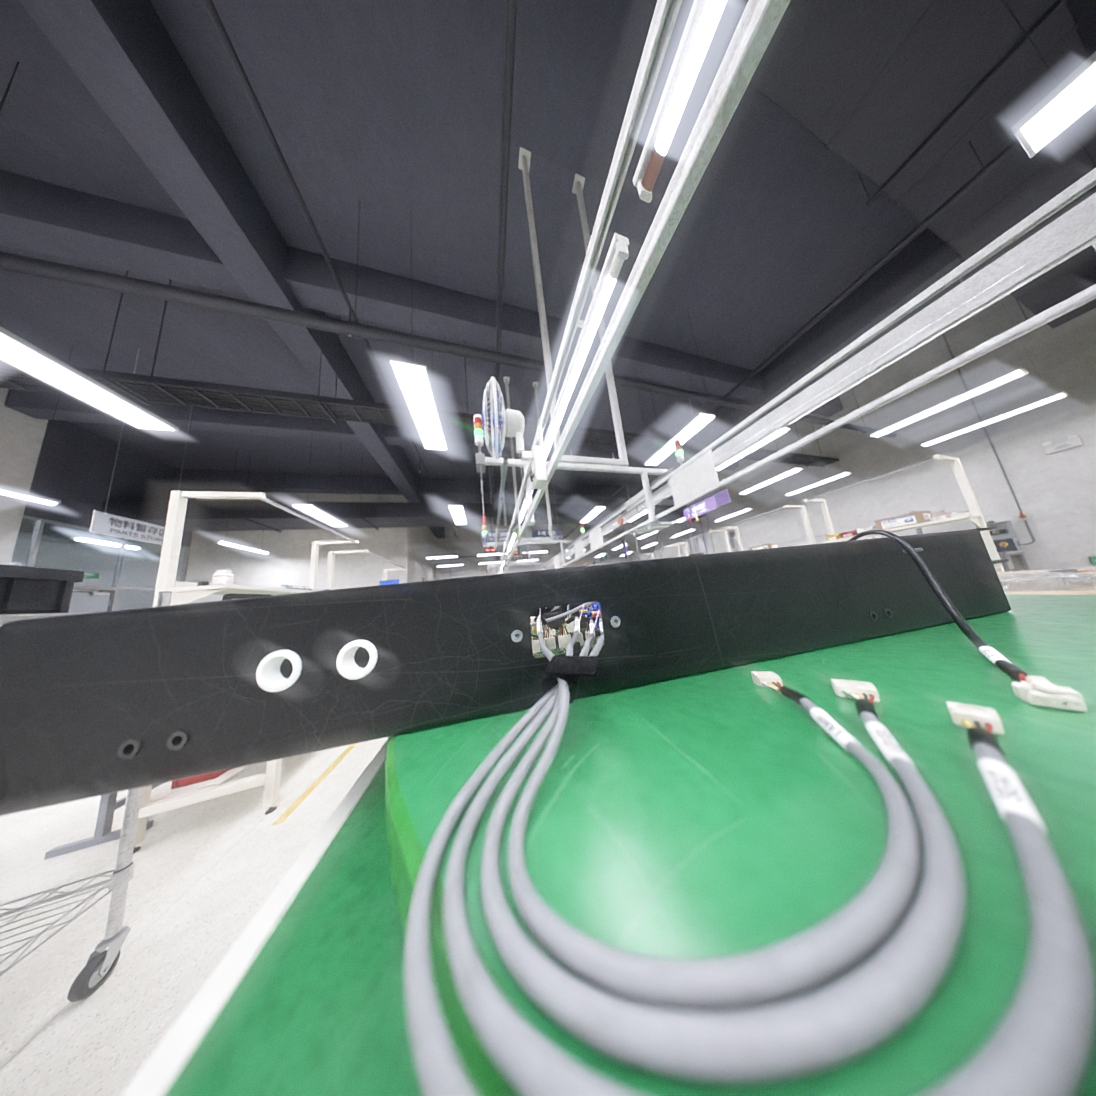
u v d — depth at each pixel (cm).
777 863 6.3
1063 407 384.1
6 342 163.6
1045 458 398.5
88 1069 52.1
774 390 503.8
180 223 248.2
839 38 154.5
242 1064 6.6
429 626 16.4
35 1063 53.6
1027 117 123.3
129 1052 53.7
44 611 61.1
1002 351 425.8
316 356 333.4
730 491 905.5
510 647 17.1
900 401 531.1
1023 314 407.8
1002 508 433.8
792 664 19.2
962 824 6.7
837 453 629.3
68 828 124.8
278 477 674.0
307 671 14.8
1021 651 16.8
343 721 14.7
